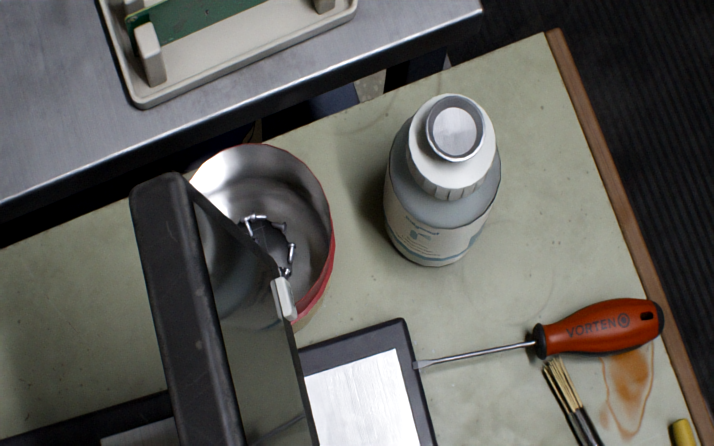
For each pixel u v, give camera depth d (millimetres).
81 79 773
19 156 759
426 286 726
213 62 774
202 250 394
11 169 757
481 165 633
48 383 706
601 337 695
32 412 701
